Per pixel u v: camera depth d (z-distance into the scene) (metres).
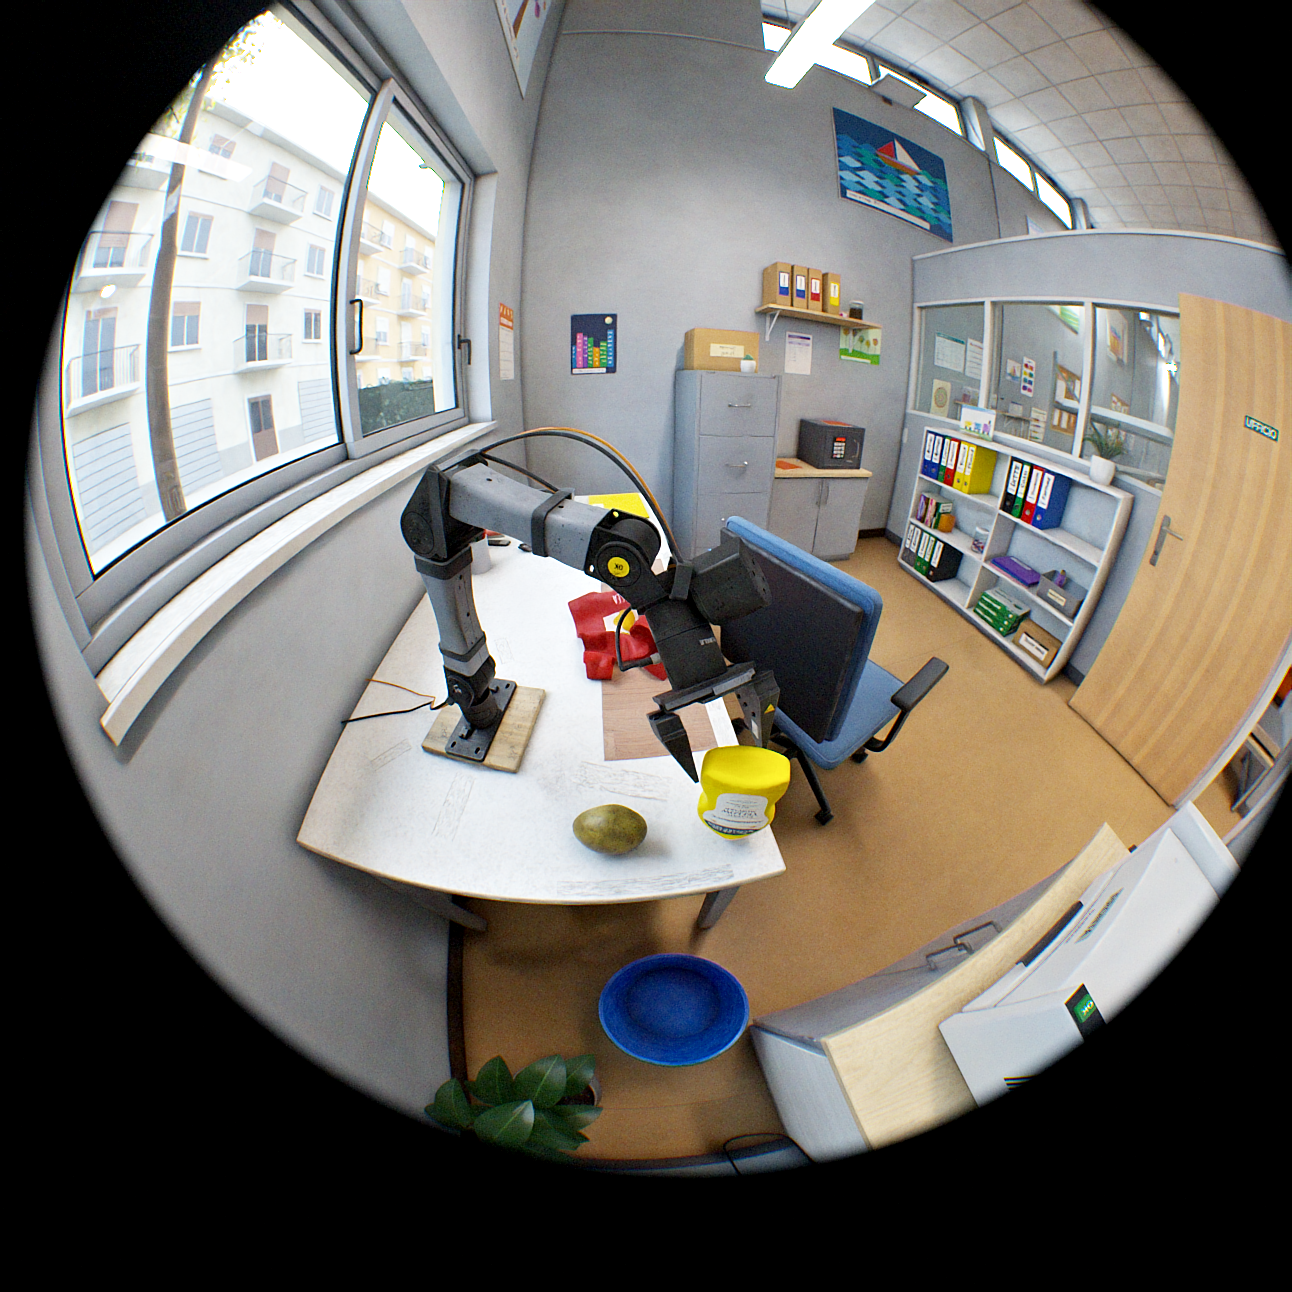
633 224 1.956
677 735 0.316
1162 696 0.568
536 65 1.056
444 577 0.396
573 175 1.736
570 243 1.935
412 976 0.226
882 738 1.260
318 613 0.471
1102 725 0.872
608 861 0.357
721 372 1.830
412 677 0.622
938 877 0.646
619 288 2.113
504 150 1.147
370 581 0.667
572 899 0.297
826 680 0.660
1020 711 1.205
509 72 0.803
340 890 0.240
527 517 0.349
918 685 0.729
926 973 0.206
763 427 1.978
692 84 1.516
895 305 2.435
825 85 1.562
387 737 0.470
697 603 0.372
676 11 1.090
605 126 1.605
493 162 1.074
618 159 1.739
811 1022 0.196
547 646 0.774
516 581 1.018
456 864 0.304
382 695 0.556
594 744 0.548
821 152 1.864
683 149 1.769
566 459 2.466
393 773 0.408
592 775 0.490
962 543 2.070
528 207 1.773
